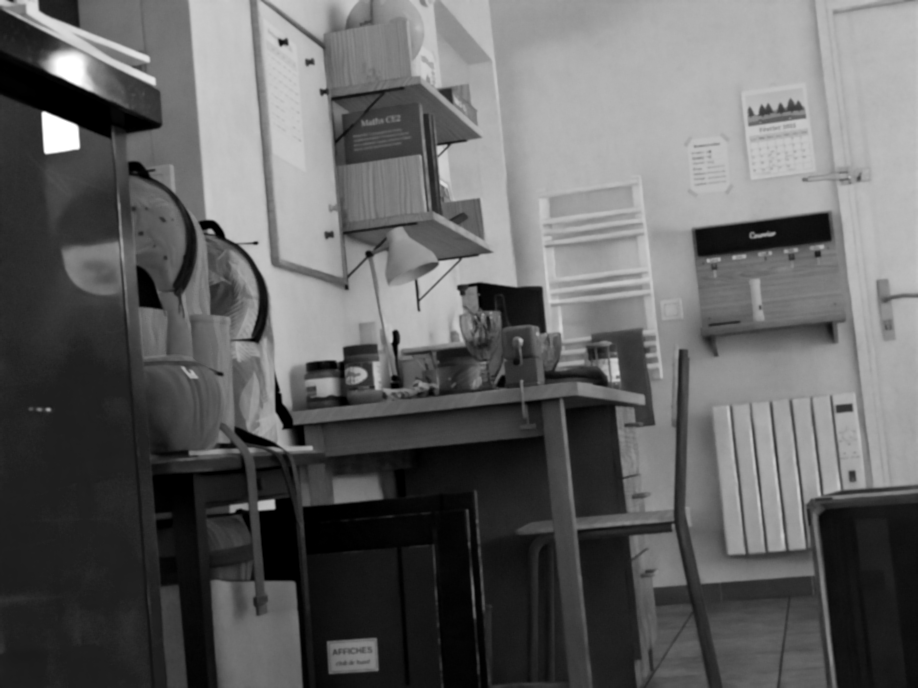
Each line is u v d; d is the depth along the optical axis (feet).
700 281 18.290
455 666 8.286
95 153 3.498
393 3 11.926
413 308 13.637
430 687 8.277
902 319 17.841
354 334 11.739
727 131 18.390
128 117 3.566
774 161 18.204
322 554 8.558
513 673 12.063
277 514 8.237
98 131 3.614
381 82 11.670
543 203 18.661
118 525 3.395
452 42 18.019
